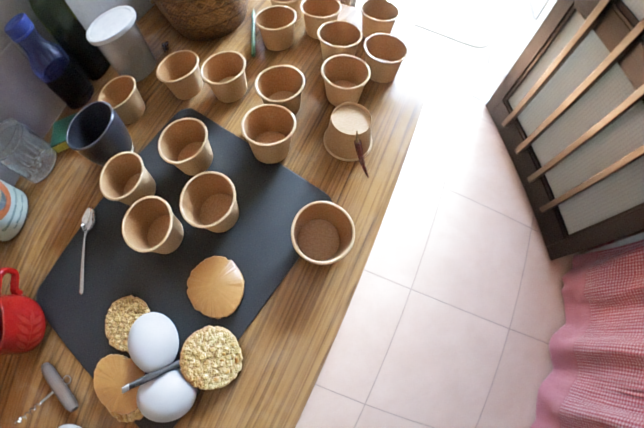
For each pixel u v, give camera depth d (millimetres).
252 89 488
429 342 1069
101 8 469
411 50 518
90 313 372
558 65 848
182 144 436
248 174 435
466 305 1108
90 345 358
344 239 383
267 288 387
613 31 607
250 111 403
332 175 438
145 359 297
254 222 413
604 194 830
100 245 403
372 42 466
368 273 1150
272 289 386
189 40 532
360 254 404
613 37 615
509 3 1710
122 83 449
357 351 1064
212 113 474
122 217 416
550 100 982
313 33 513
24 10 329
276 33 471
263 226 411
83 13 438
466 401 995
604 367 773
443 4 1645
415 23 1570
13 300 315
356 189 432
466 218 1215
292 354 366
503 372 1023
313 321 378
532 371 1017
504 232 1196
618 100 688
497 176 1275
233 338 357
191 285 375
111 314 364
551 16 815
